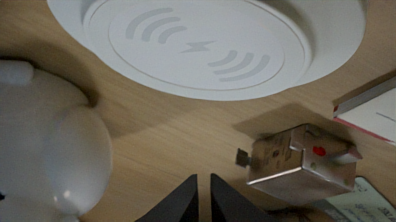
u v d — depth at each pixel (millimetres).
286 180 518
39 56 488
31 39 471
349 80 457
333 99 480
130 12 328
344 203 618
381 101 457
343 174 517
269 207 653
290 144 497
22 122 478
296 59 340
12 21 456
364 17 334
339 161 512
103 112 544
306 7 319
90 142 489
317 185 518
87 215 743
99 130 500
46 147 479
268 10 312
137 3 321
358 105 466
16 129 476
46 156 478
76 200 493
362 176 572
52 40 469
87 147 487
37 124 481
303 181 515
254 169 533
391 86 444
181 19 327
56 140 479
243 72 357
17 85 488
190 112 524
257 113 511
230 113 516
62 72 502
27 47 480
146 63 364
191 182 247
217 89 375
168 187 648
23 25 458
